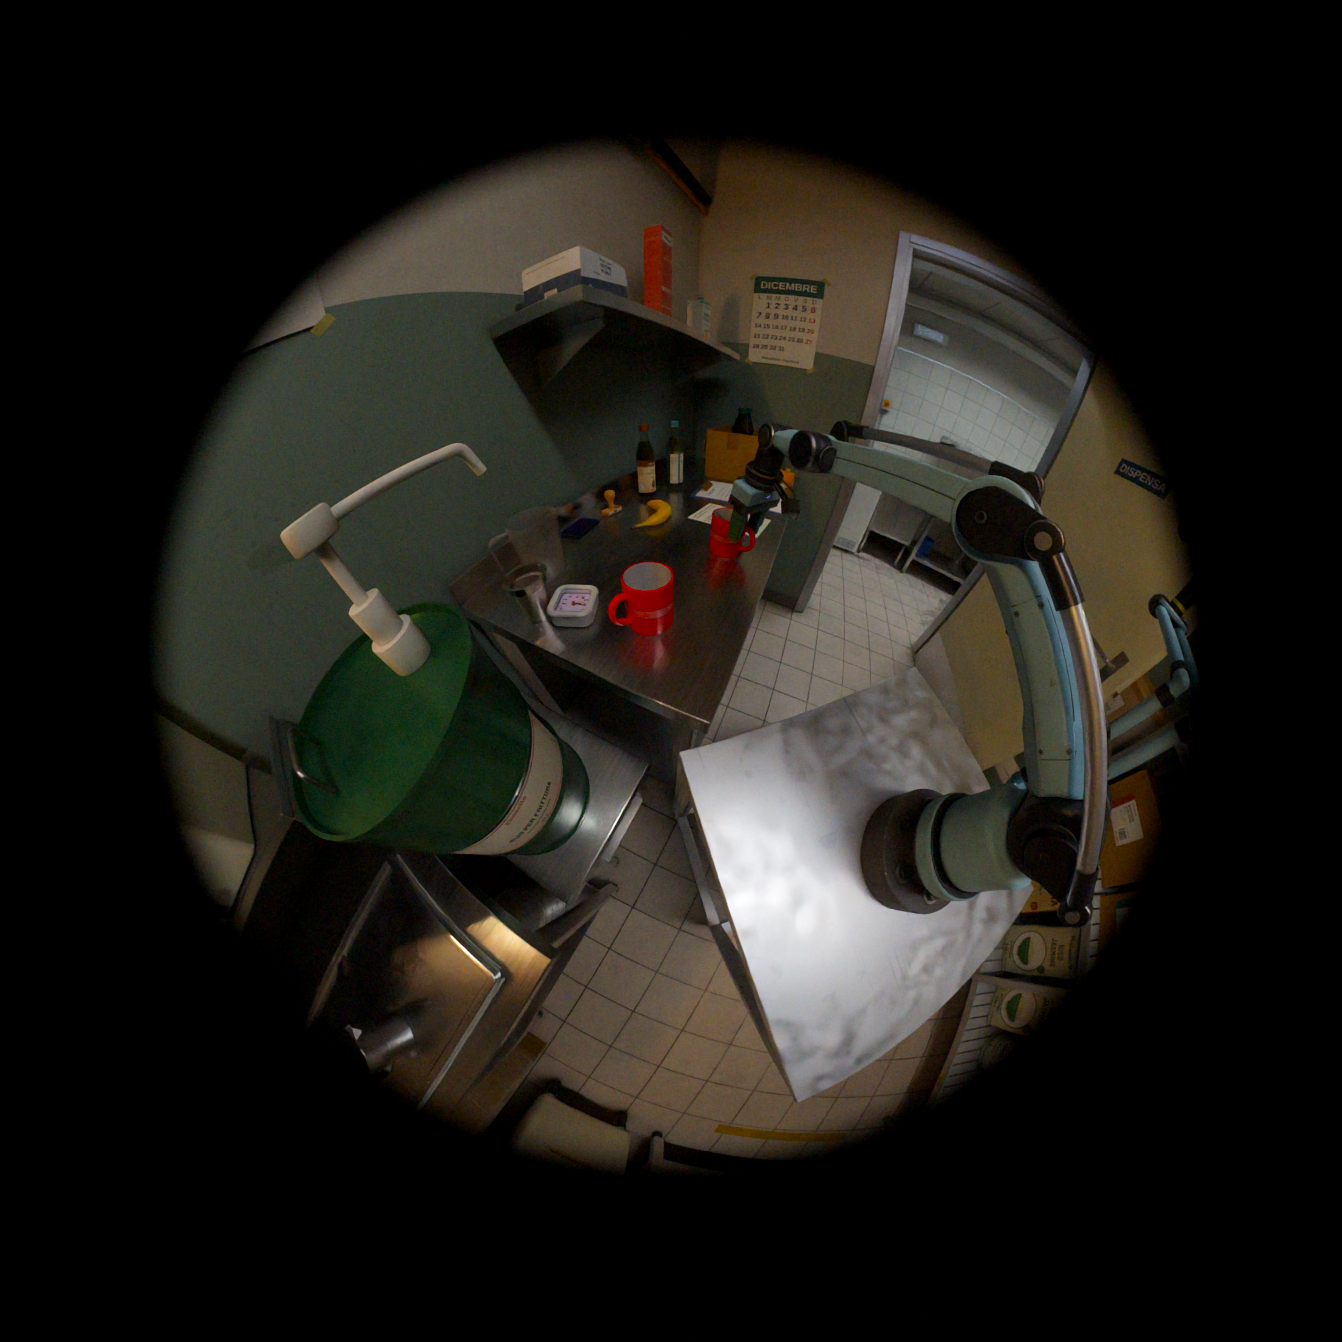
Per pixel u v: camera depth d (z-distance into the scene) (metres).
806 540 1.393
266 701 0.157
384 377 0.168
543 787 0.334
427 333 0.174
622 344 0.517
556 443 0.570
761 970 0.168
